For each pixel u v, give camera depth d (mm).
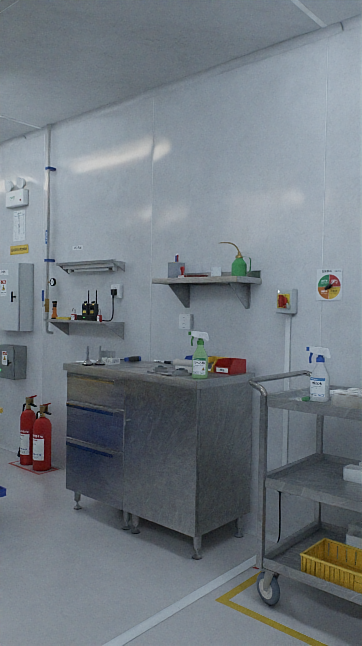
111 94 3371
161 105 3265
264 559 2116
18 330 4091
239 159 2891
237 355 2914
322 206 2578
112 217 3570
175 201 3198
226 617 2061
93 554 2566
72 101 3498
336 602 2182
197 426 2472
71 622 2010
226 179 2949
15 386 4365
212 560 2527
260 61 2798
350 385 2495
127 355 3487
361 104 2447
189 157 3123
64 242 3917
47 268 3959
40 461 3833
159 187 3284
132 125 3435
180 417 2532
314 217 2606
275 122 2743
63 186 3918
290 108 2686
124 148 3486
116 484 2834
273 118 2751
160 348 3293
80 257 3797
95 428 2942
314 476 2228
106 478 2886
